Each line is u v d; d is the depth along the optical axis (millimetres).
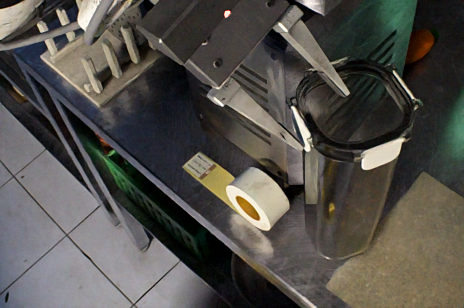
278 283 684
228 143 792
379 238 684
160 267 1606
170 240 1256
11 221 1743
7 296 1589
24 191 1806
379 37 623
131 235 1525
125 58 884
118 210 1403
